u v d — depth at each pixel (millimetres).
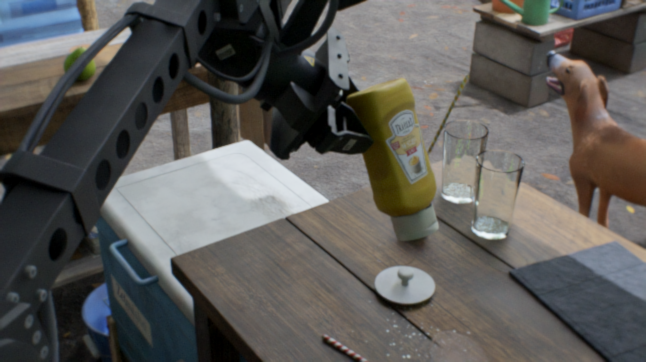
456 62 4193
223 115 2142
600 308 1005
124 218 1559
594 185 2525
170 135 3415
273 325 979
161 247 1474
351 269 1081
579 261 1096
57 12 3355
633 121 3587
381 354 935
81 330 2315
